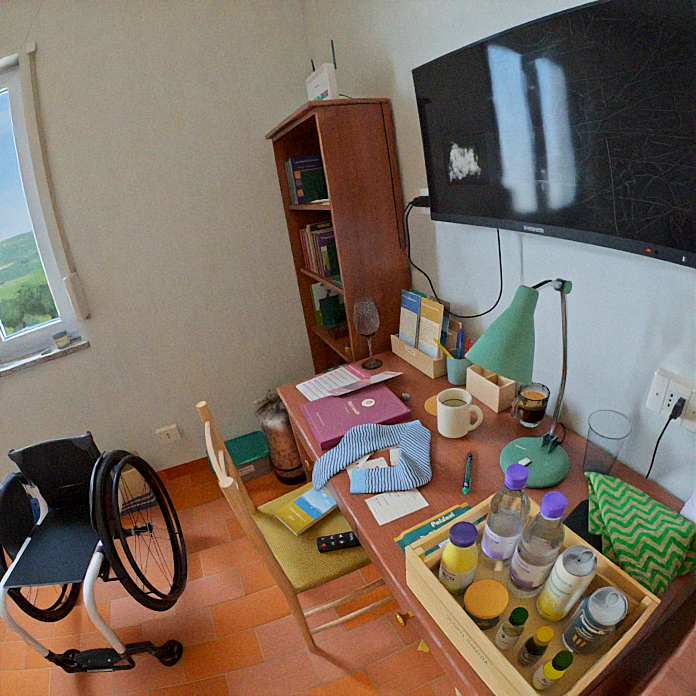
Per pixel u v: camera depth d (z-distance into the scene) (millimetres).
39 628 983
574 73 448
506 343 503
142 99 1277
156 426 1779
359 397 1023
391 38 929
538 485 633
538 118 559
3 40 900
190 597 1211
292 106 1526
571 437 743
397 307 1316
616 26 336
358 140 1067
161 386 1727
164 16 1162
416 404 989
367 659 931
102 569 882
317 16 1261
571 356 744
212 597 1211
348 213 1136
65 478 1146
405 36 871
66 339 1482
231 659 962
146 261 1522
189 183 1484
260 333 1837
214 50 1307
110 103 1229
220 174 1521
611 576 352
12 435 1475
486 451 774
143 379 1681
